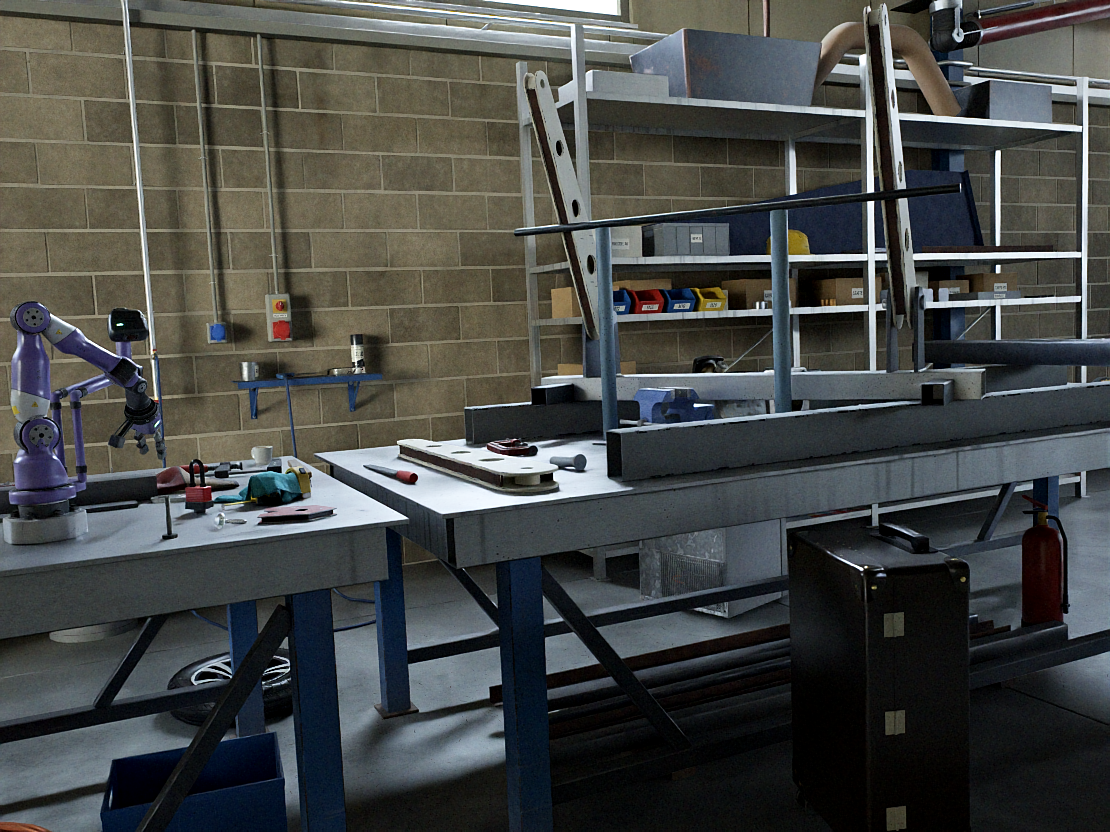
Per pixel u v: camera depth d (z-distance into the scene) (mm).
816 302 6066
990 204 6768
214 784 2540
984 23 6339
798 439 2543
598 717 2845
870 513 5553
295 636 1949
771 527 4252
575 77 4596
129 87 4456
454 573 3308
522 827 2199
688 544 4166
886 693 2051
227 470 2696
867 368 5495
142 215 4512
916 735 2070
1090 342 3927
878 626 2034
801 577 2348
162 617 2913
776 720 2549
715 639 3453
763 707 2873
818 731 2302
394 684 3220
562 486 2302
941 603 2053
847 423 2612
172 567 1840
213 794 2257
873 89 2513
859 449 2636
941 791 2091
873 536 2324
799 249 5308
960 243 6498
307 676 1965
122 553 1778
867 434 2645
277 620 1952
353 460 2954
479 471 2397
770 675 3111
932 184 6490
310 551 1951
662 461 2367
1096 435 2962
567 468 2589
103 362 2004
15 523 1894
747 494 2410
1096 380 3344
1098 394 3045
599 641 2277
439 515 2039
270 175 4819
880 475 2595
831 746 2233
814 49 5258
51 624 1758
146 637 2897
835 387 2911
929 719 2072
